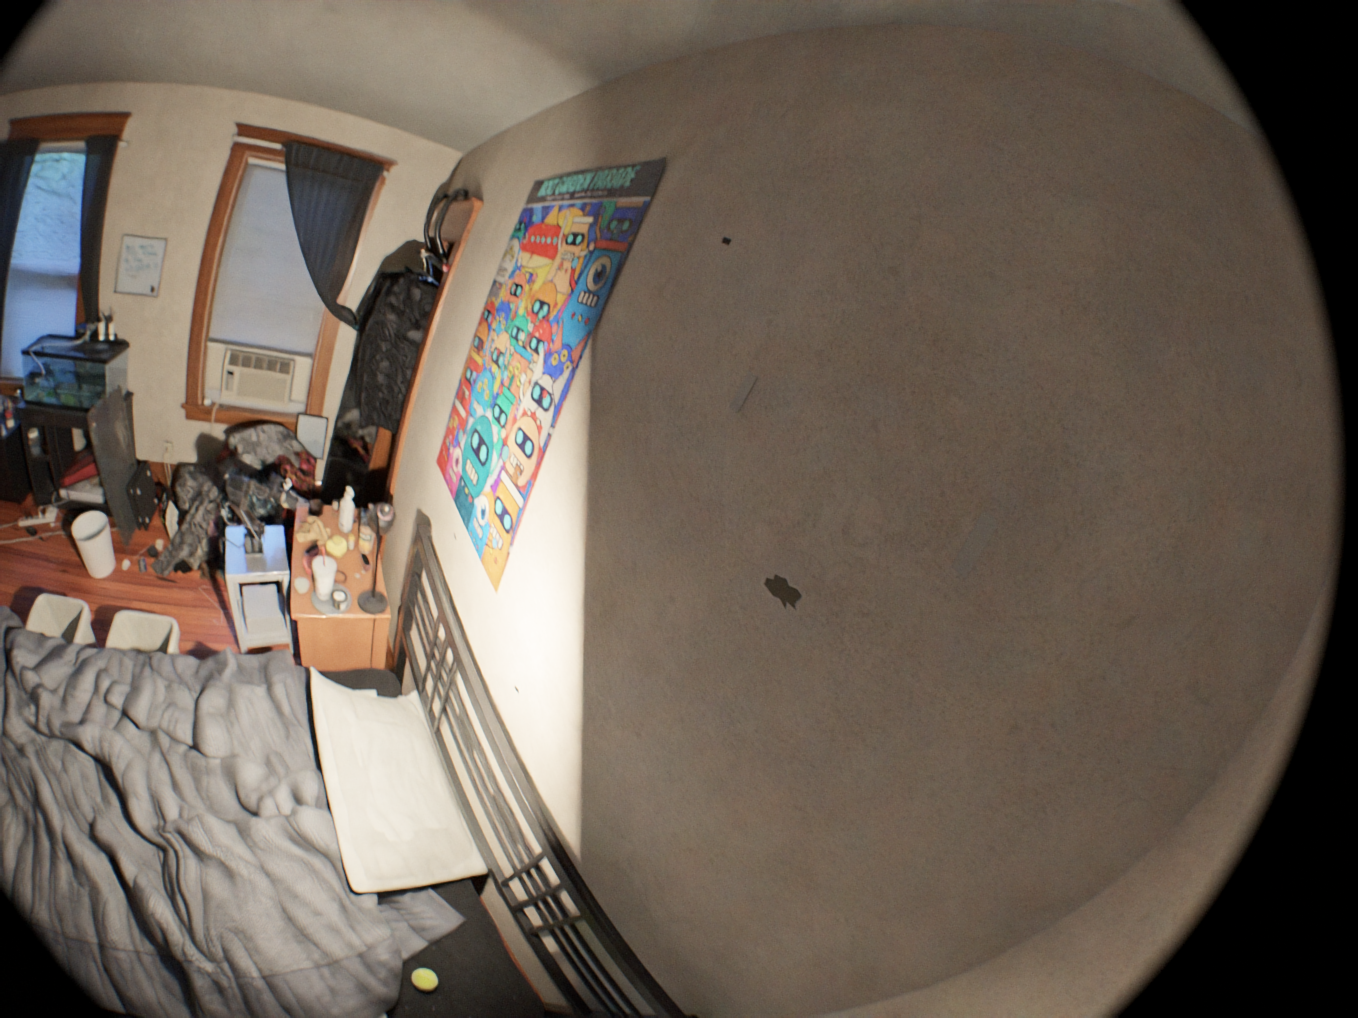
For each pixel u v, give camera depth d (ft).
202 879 1.044
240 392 6.167
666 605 1.687
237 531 4.486
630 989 1.366
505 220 3.702
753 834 1.179
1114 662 0.447
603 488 2.074
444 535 3.869
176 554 4.711
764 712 1.273
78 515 3.577
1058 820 0.410
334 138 4.942
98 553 3.242
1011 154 0.660
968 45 0.625
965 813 0.657
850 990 0.591
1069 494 0.638
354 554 5.305
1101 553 0.543
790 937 0.895
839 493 1.190
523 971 2.332
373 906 1.748
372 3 1.578
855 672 1.061
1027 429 0.746
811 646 1.191
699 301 1.703
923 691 0.883
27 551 2.092
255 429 5.934
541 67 2.597
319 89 3.555
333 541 5.057
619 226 2.196
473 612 3.194
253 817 1.838
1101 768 0.369
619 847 1.685
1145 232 0.342
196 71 2.054
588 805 1.909
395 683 4.376
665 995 1.030
